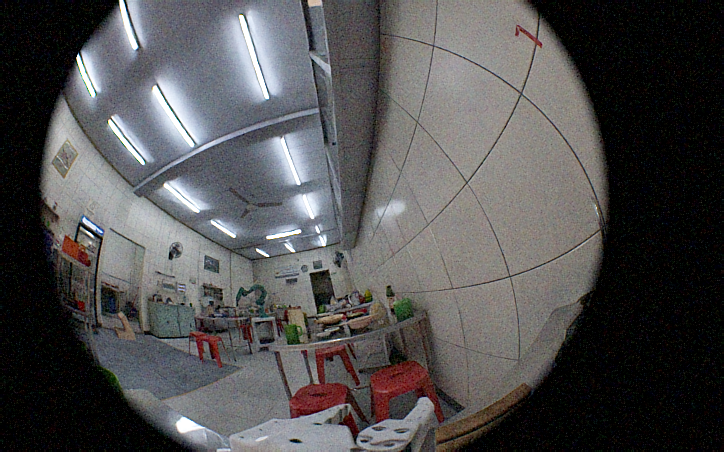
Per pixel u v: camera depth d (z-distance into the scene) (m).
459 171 0.386
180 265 3.230
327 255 7.620
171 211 3.250
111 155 1.260
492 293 0.253
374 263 1.789
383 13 0.347
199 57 1.089
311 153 2.950
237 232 4.948
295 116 2.132
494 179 0.256
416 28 0.274
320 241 7.165
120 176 1.676
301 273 7.274
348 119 0.867
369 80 0.675
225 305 4.494
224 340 2.514
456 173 0.399
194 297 3.271
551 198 0.093
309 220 5.194
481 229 0.322
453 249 0.462
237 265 6.327
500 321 0.187
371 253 1.853
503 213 0.238
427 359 0.489
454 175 0.411
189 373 0.673
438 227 0.547
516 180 0.188
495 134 0.218
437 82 0.337
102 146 0.975
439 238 0.547
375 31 0.449
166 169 2.084
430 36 0.250
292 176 3.358
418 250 0.738
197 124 1.847
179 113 1.572
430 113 0.432
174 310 2.104
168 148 1.927
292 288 6.918
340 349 1.062
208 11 0.629
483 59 0.150
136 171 1.895
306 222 5.272
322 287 8.030
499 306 0.211
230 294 5.064
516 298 0.158
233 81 1.550
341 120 0.862
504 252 0.232
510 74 0.106
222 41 1.051
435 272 0.589
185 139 1.954
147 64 0.720
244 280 6.449
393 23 0.345
